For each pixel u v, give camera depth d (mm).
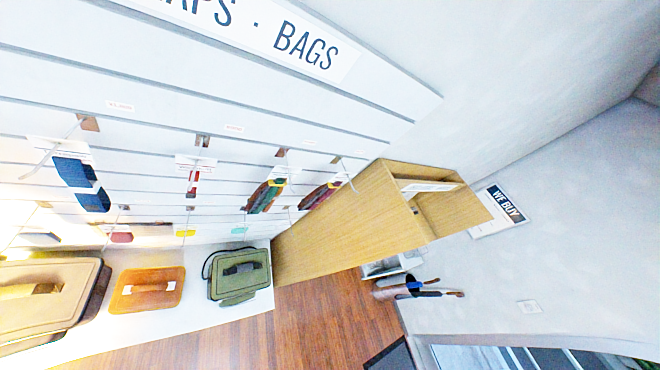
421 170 863
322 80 325
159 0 188
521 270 1143
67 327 480
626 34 450
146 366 864
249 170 495
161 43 221
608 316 821
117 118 291
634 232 813
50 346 505
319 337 1358
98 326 619
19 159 290
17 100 224
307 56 283
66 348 548
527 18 341
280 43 258
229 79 283
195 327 765
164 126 329
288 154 478
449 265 1521
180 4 196
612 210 884
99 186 312
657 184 788
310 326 1384
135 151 357
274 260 1218
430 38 334
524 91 558
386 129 493
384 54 340
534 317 1031
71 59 205
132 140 326
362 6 267
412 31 315
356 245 663
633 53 539
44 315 464
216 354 1035
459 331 1334
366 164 691
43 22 170
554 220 1070
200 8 204
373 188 655
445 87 452
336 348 1354
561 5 331
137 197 476
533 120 772
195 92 295
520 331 1063
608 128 950
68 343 556
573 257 964
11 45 181
